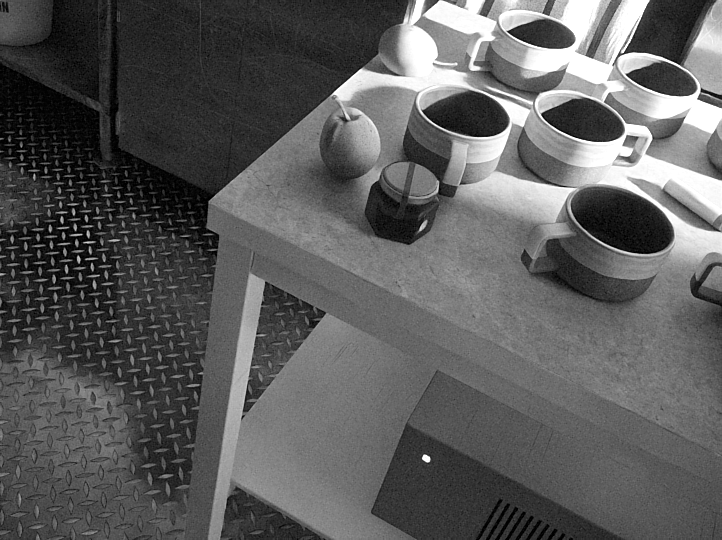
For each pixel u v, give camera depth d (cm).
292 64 152.3
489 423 101.9
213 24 156.1
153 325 161.8
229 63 159.3
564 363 70.7
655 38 154.9
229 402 96.8
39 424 141.1
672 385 71.0
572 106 94.6
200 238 182.7
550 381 70.4
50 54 196.8
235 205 78.8
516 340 71.8
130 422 144.5
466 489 101.1
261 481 114.3
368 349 135.9
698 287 77.8
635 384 70.3
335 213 80.5
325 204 81.3
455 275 76.8
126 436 142.3
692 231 88.7
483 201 86.2
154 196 190.9
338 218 80.0
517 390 74.1
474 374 75.6
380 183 77.0
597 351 72.5
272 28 150.2
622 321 76.0
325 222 79.2
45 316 158.9
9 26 192.6
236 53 157.2
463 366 75.7
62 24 208.1
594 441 73.0
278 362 160.3
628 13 114.6
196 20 157.5
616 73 100.3
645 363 72.4
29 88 214.0
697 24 138.1
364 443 122.0
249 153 169.3
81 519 129.8
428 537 110.1
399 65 99.9
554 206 87.7
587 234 74.0
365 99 97.3
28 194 183.8
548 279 78.6
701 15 141.1
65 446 138.9
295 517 111.3
